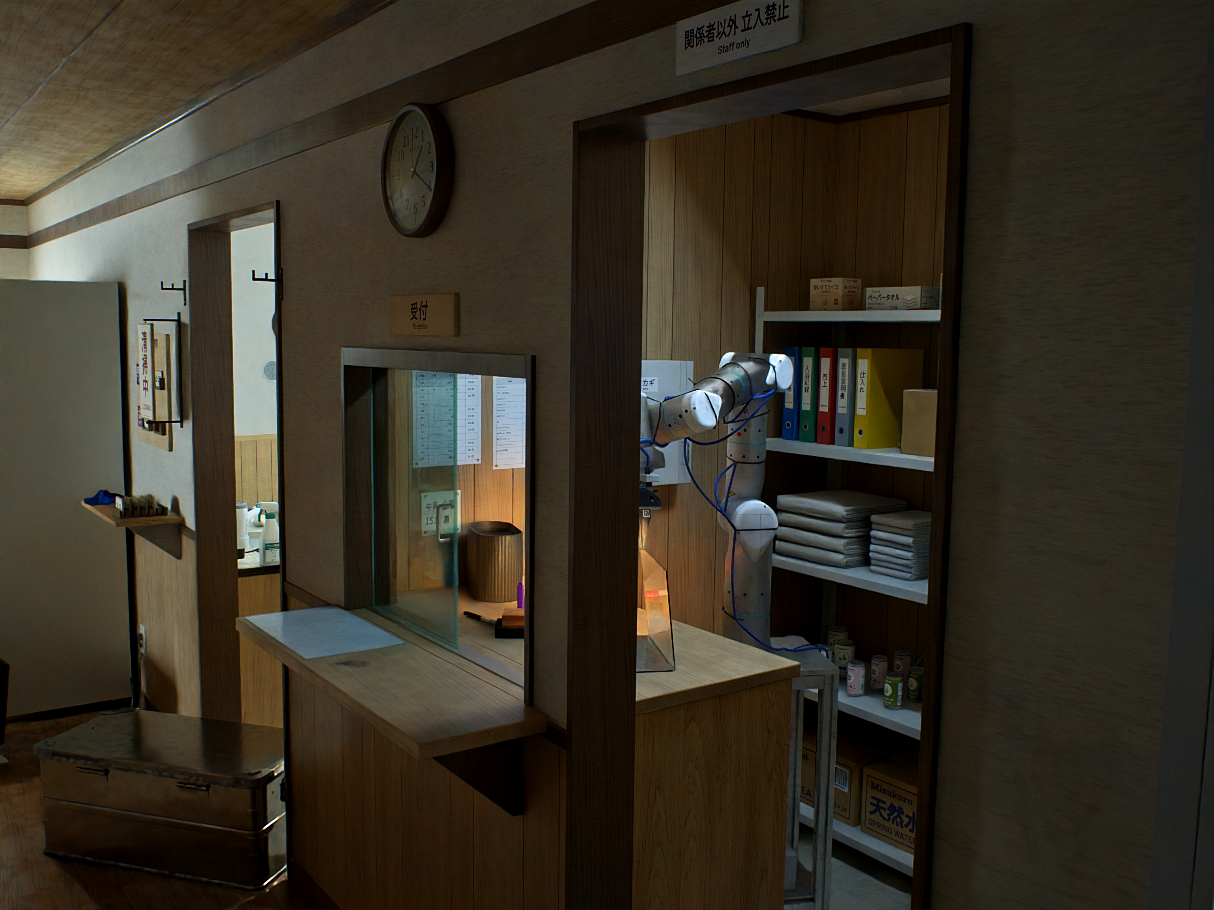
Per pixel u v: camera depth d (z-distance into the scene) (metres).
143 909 3.127
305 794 3.189
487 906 2.324
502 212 2.124
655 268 3.449
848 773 3.513
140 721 3.650
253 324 7.522
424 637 2.587
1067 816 1.215
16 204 6.596
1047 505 1.217
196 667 4.062
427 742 1.933
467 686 2.239
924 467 3.139
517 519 3.245
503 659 2.429
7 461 4.452
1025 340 1.228
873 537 3.423
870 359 3.384
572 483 1.955
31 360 4.468
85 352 4.584
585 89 1.882
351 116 2.657
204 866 3.286
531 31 1.996
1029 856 1.256
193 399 3.867
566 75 1.926
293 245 3.031
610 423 1.982
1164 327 1.099
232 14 2.674
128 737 3.504
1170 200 1.087
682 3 1.656
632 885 2.219
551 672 2.068
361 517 2.830
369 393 2.810
